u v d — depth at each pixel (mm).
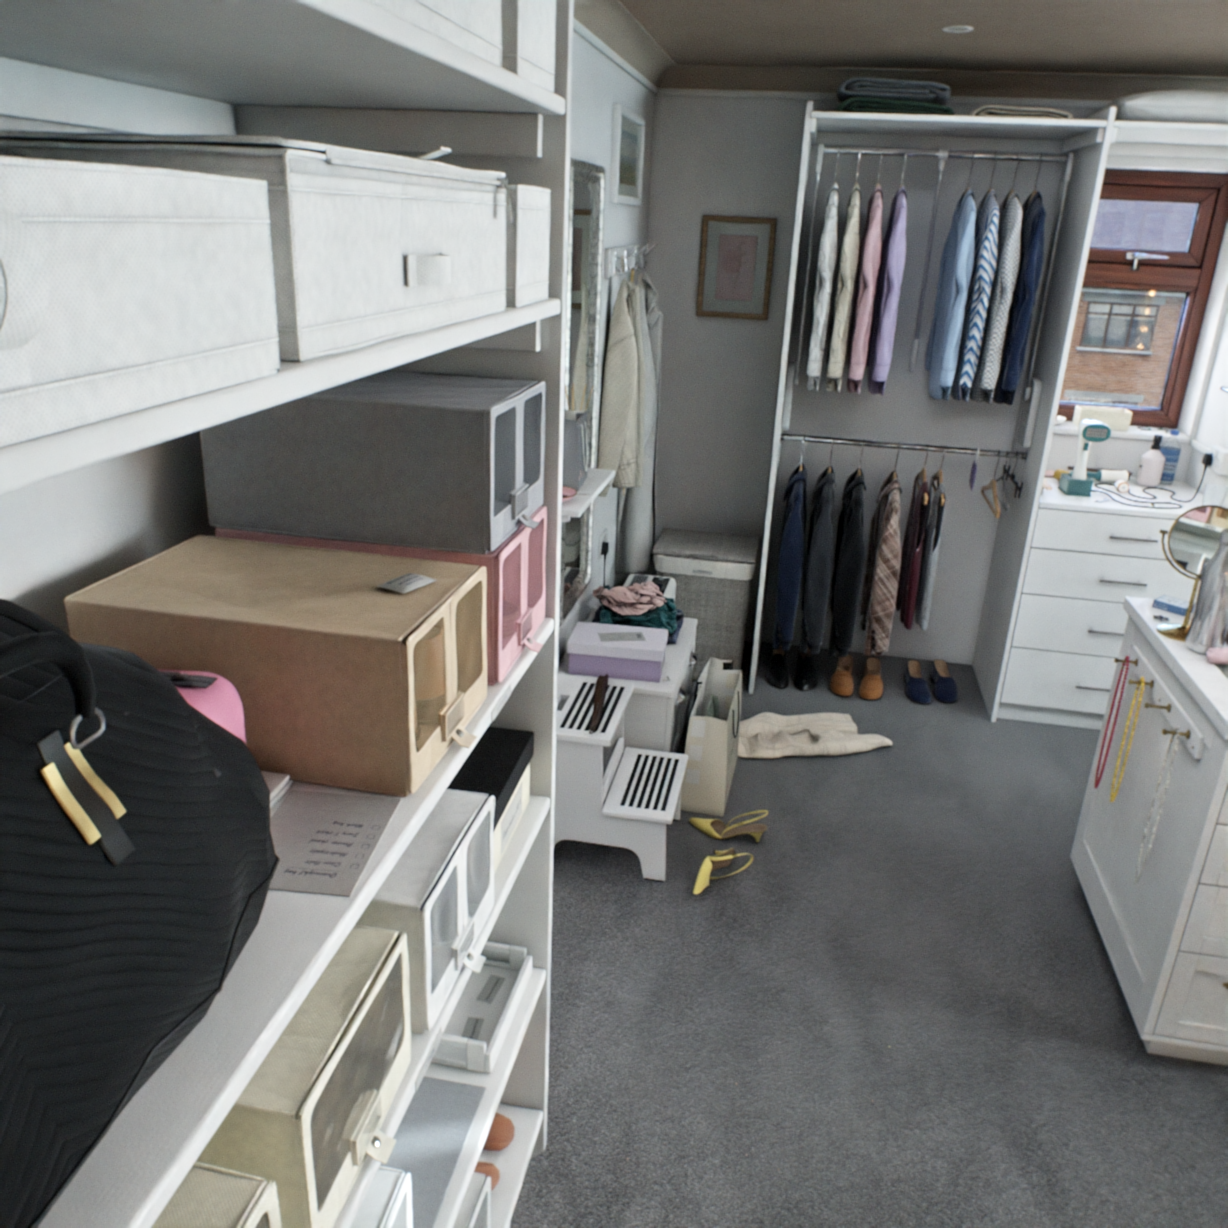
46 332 420
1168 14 2712
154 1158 585
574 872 3079
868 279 3678
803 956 2769
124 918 573
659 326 4029
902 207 3616
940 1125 2262
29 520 989
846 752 3818
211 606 969
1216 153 3809
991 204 3610
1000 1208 2074
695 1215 2031
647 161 4108
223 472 1155
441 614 976
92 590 980
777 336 4346
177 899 609
